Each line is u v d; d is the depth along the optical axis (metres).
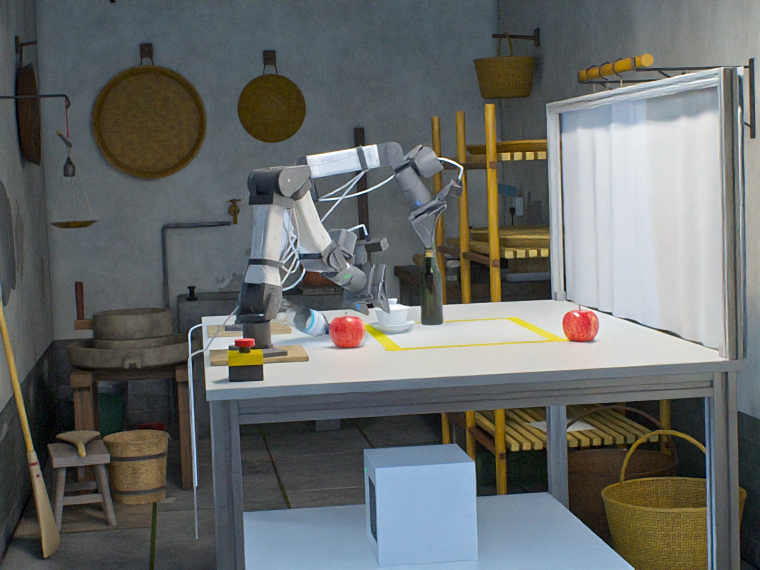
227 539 2.794
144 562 4.625
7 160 5.495
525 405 2.851
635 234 3.640
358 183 7.224
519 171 7.021
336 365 3.030
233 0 7.121
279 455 6.302
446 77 7.298
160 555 4.700
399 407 2.819
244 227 7.206
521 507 4.162
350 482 5.697
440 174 5.700
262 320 3.178
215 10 7.112
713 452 2.912
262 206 3.204
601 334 3.399
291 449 6.429
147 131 7.086
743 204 2.874
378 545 3.592
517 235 5.208
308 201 3.311
